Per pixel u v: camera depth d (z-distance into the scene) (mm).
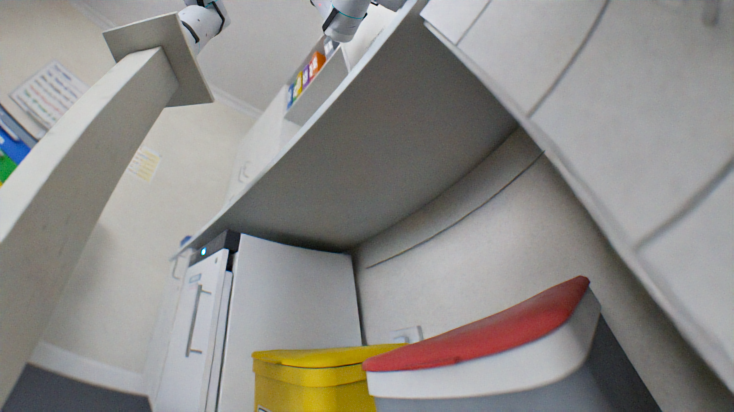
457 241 527
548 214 355
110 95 315
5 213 93
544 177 431
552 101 158
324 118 518
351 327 464
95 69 1856
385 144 559
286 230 734
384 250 699
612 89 107
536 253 309
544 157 465
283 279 570
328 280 627
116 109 313
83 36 2006
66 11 2034
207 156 1972
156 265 953
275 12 2360
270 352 248
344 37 714
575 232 260
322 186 618
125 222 1071
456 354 91
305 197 639
